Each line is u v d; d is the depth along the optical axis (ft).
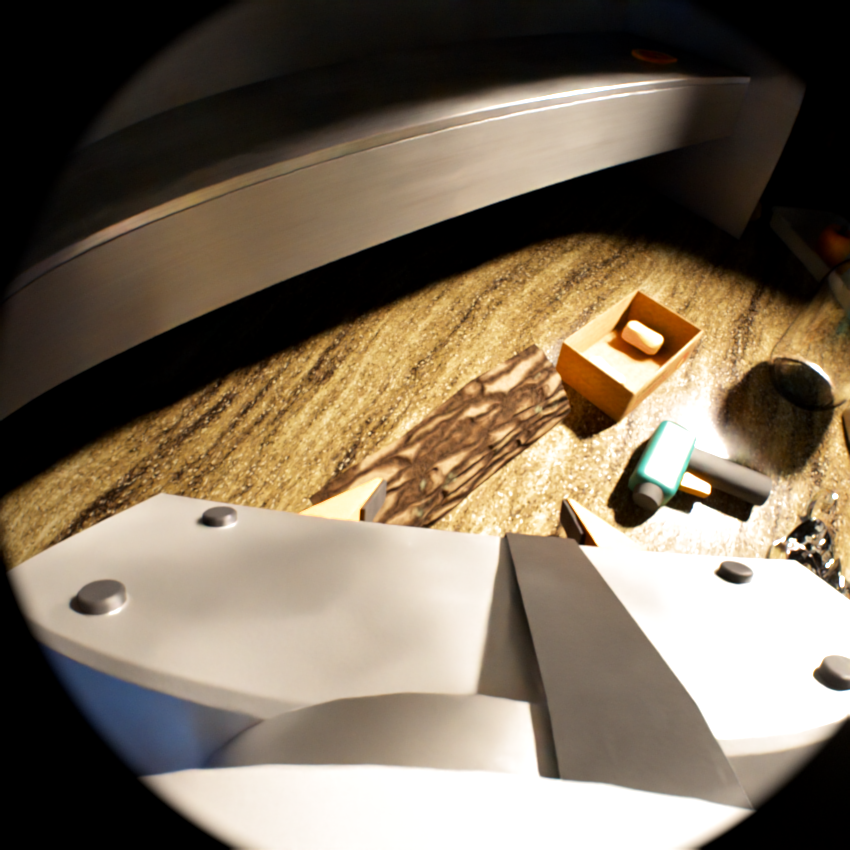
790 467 1.593
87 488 1.507
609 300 2.154
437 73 1.575
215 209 1.066
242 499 1.502
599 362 1.754
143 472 1.556
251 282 1.279
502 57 1.754
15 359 0.954
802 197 3.008
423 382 1.826
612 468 1.591
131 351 1.935
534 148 1.547
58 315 0.976
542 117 1.463
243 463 1.588
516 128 1.438
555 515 1.481
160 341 1.972
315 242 1.316
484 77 1.542
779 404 1.777
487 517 1.475
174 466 1.574
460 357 1.913
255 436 1.659
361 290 2.181
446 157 1.369
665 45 2.193
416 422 1.705
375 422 1.703
